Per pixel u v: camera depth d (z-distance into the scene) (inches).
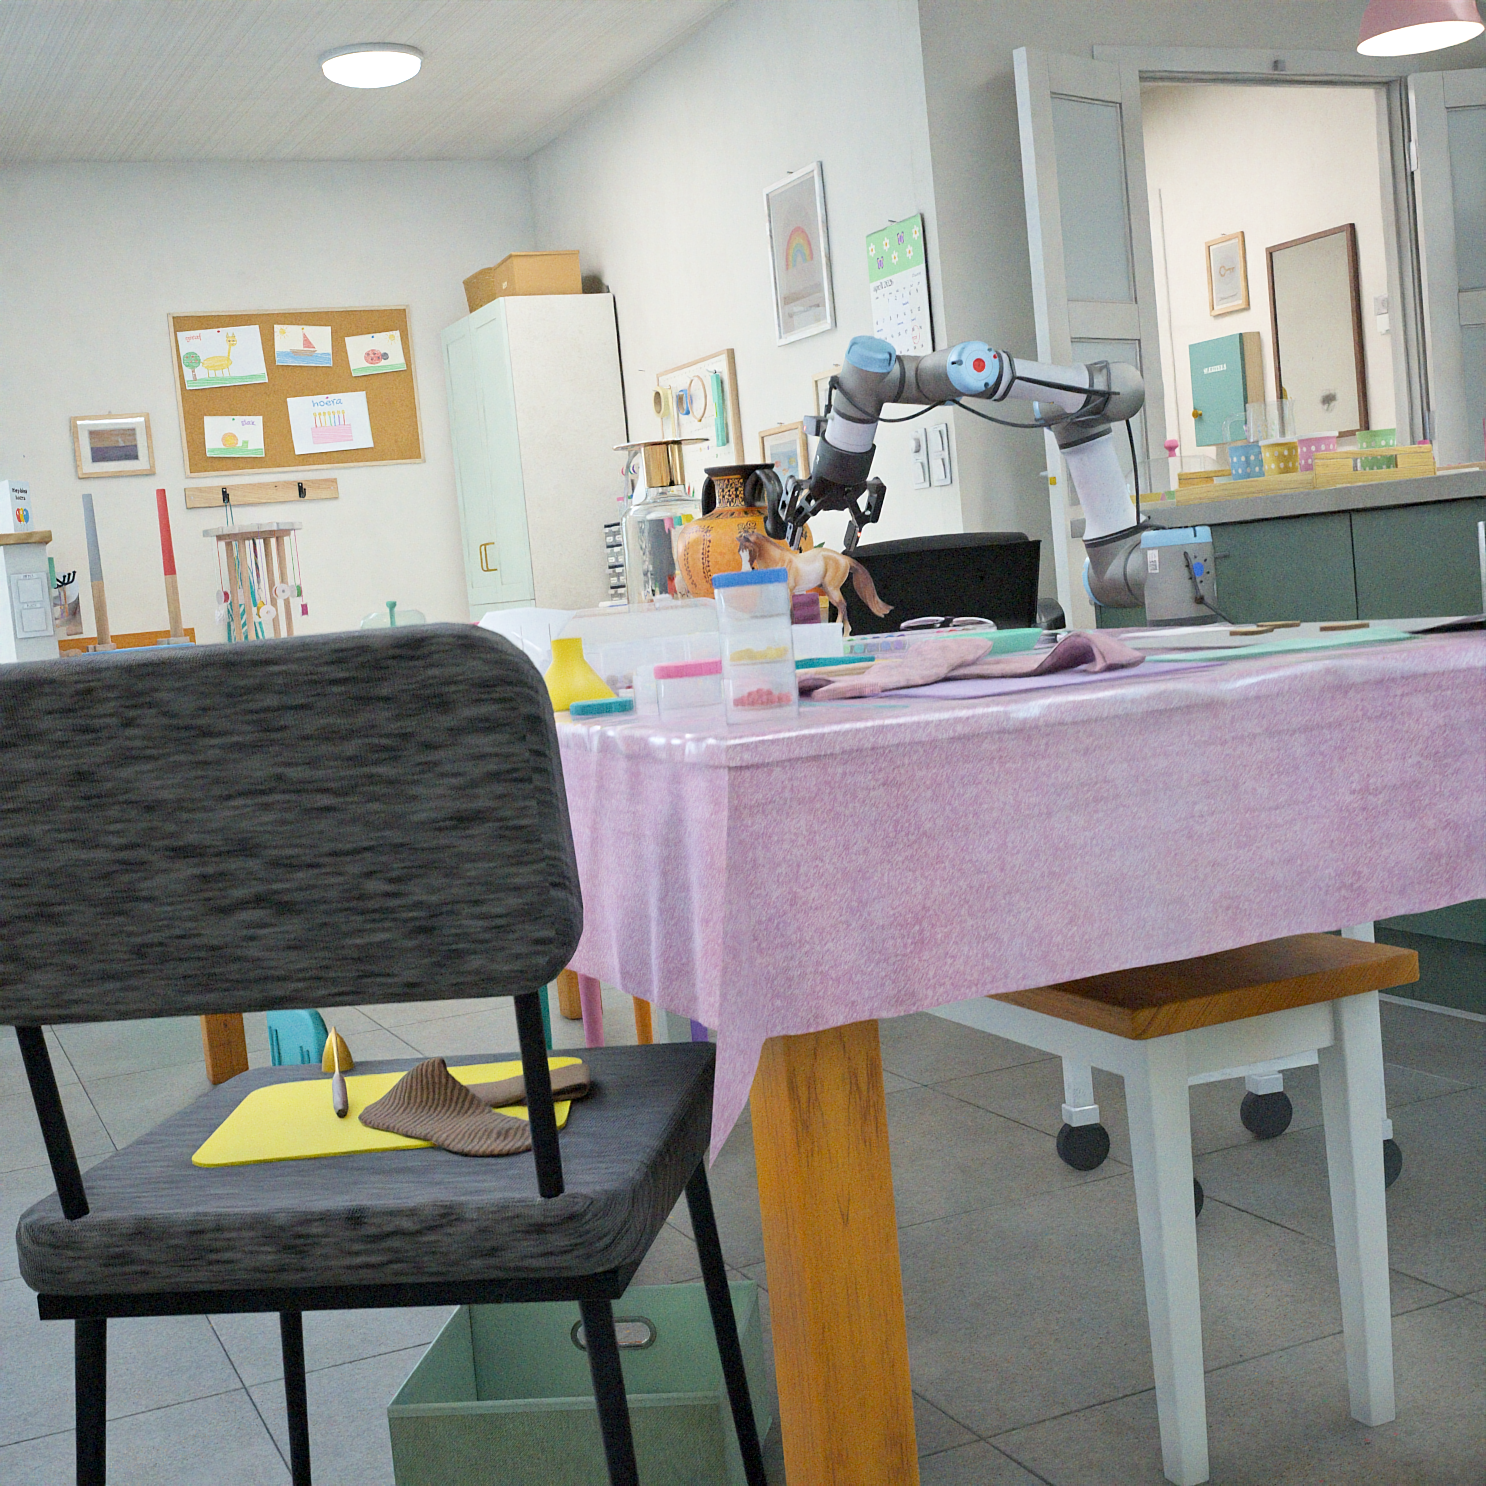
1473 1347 80.74
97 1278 53.17
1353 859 56.24
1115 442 202.71
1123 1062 70.96
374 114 271.03
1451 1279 88.17
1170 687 53.61
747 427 246.14
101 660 48.85
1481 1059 123.16
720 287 248.52
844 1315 51.93
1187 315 297.84
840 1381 51.95
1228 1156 108.73
